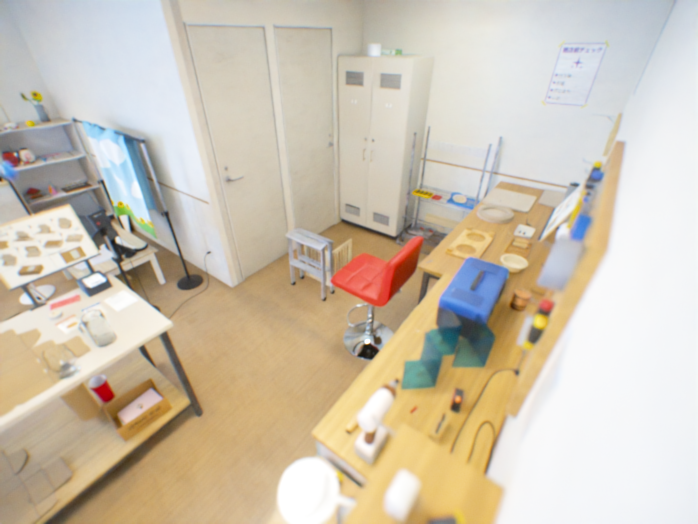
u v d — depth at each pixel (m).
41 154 3.757
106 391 1.908
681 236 0.261
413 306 2.867
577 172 2.787
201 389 2.198
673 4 1.765
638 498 0.168
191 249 3.269
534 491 0.374
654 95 0.859
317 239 2.708
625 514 0.174
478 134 3.117
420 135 3.360
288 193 3.264
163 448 1.883
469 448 1.058
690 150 0.335
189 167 2.546
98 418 1.865
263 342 2.534
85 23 2.486
